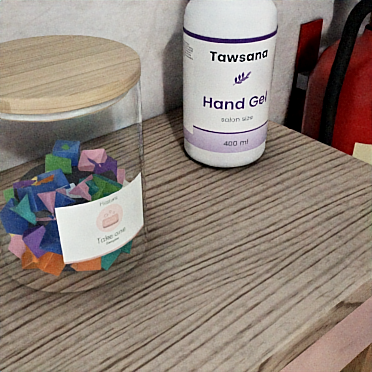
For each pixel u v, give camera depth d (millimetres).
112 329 291
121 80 259
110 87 254
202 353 276
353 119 548
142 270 331
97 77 261
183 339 284
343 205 390
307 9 611
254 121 413
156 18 475
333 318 311
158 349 279
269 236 359
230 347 280
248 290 316
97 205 283
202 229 366
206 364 271
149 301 308
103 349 279
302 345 297
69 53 292
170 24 489
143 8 461
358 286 319
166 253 345
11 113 244
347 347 394
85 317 298
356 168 435
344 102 545
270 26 378
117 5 443
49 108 243
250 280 323
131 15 456
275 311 301
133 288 318
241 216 379
